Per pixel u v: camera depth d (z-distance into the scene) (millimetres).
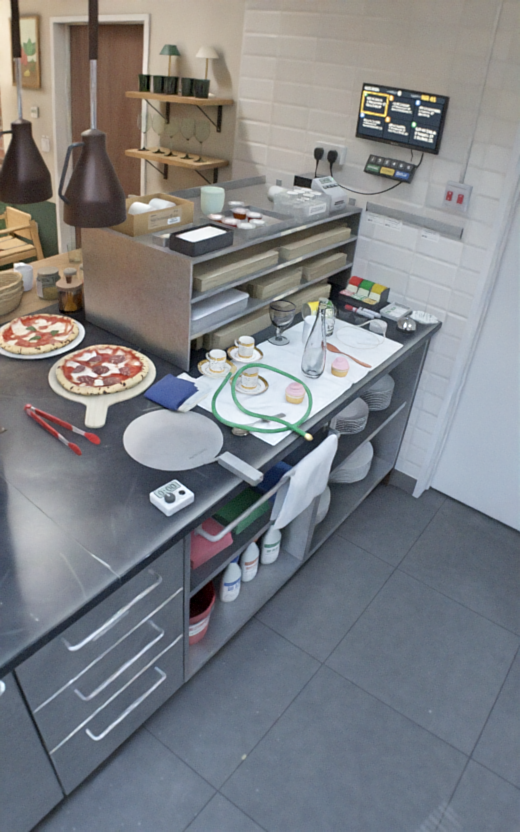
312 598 2232
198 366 1834
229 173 2721
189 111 2708
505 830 1510
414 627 2140
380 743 1734
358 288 2425
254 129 2529
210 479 1412
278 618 2139
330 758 1683
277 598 2219
